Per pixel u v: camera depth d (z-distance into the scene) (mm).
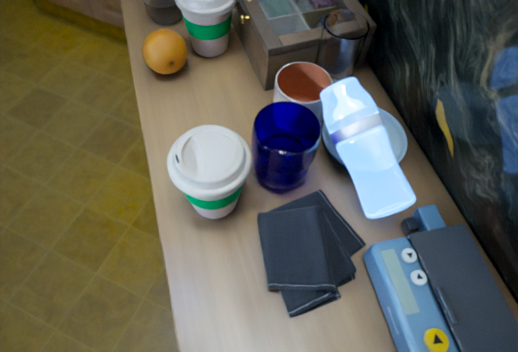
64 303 1255
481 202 476
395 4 555
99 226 1403
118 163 1551
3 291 1266
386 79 622
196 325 423
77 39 1928
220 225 488
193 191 399
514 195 425
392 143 556
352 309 440
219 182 395
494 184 449
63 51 1877
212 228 485
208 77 626
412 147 568
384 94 623
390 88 616
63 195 1463
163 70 591
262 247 461
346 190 524
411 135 581
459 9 442
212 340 416
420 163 554
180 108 588
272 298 443
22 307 1243
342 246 465
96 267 1323
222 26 597
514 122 403
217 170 401
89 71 1814
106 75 1806
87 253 1348
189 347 411
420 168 549
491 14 401
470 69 446
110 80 1790
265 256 454
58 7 1946
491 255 480
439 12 473
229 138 424
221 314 431
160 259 1348
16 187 1472
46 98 1714
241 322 427
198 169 405
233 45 669
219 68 638
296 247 455
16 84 1750
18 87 1741
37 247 1351
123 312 1249
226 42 644
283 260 446
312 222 466
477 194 480
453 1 448
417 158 558
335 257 459
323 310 438
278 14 623
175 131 564
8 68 1800
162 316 1248
